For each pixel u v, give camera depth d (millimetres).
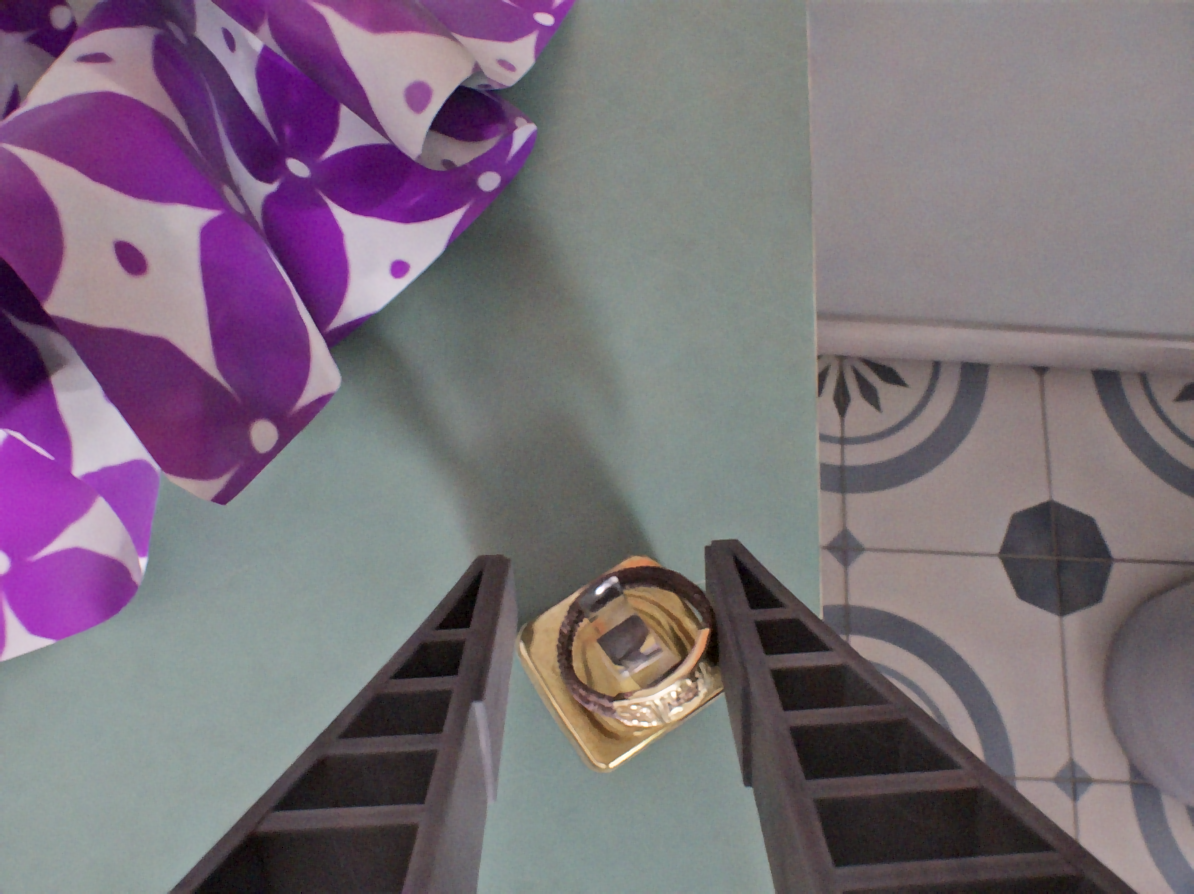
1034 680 933
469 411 185
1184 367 1004
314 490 179
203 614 173
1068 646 942
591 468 183
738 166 201
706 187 199
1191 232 775
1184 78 602
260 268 138
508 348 188
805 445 185
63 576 171
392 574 176
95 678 169
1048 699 928
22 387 139
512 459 182
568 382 187
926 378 1010
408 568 176
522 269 193
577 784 168
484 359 187
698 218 197
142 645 171
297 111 194
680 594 138
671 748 170
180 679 170
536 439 184
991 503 977
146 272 121
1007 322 948
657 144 201
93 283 113
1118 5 547
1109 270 841
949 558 961
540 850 165
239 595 174
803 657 115
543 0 203
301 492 179
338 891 95
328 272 182
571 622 137
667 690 124
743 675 114
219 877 88
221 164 145
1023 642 942
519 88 204
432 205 194
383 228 190
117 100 129
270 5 139
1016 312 927
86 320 111
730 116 204
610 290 192
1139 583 962
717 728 171
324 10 137
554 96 203
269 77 193
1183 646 801
